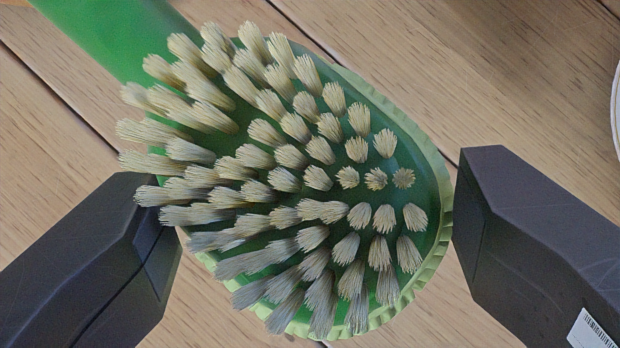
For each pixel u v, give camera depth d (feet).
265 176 0.339
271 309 0.335
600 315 0.203
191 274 0.747
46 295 0.226
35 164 0.767
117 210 0.278
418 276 0.329
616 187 0.721
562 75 0.732
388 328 0.728
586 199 0.722
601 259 0.217
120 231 0.262
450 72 0.740
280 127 0.341
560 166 0.726
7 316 0.217
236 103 0.349
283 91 0.298
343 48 0.750
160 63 0.296
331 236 0.327
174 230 0.343
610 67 0.728
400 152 0.327
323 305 0.266
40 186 0.765
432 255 0.332
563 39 0.734
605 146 0.724
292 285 0.283
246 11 0.760
